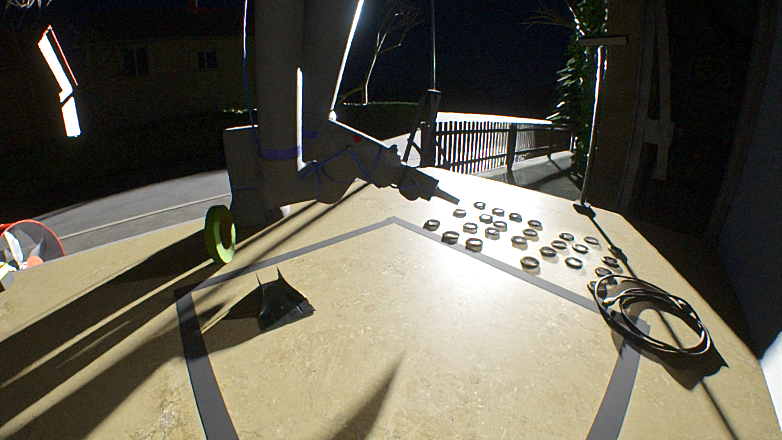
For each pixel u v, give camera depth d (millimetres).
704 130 1139
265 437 249
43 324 343
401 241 697
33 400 214
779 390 176
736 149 485
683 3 1000
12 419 183
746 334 285
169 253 634
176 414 256
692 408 214
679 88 1190
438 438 252
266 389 309
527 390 296
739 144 476
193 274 549
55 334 328
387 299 487
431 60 5449
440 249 655
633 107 931
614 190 1093
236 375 324
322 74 644
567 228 747
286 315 443
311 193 674
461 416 275
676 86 1201
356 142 600
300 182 646
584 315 409
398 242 693
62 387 245
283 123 549
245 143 723
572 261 572
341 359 362
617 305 419
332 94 715
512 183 4392
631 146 937
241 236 732
